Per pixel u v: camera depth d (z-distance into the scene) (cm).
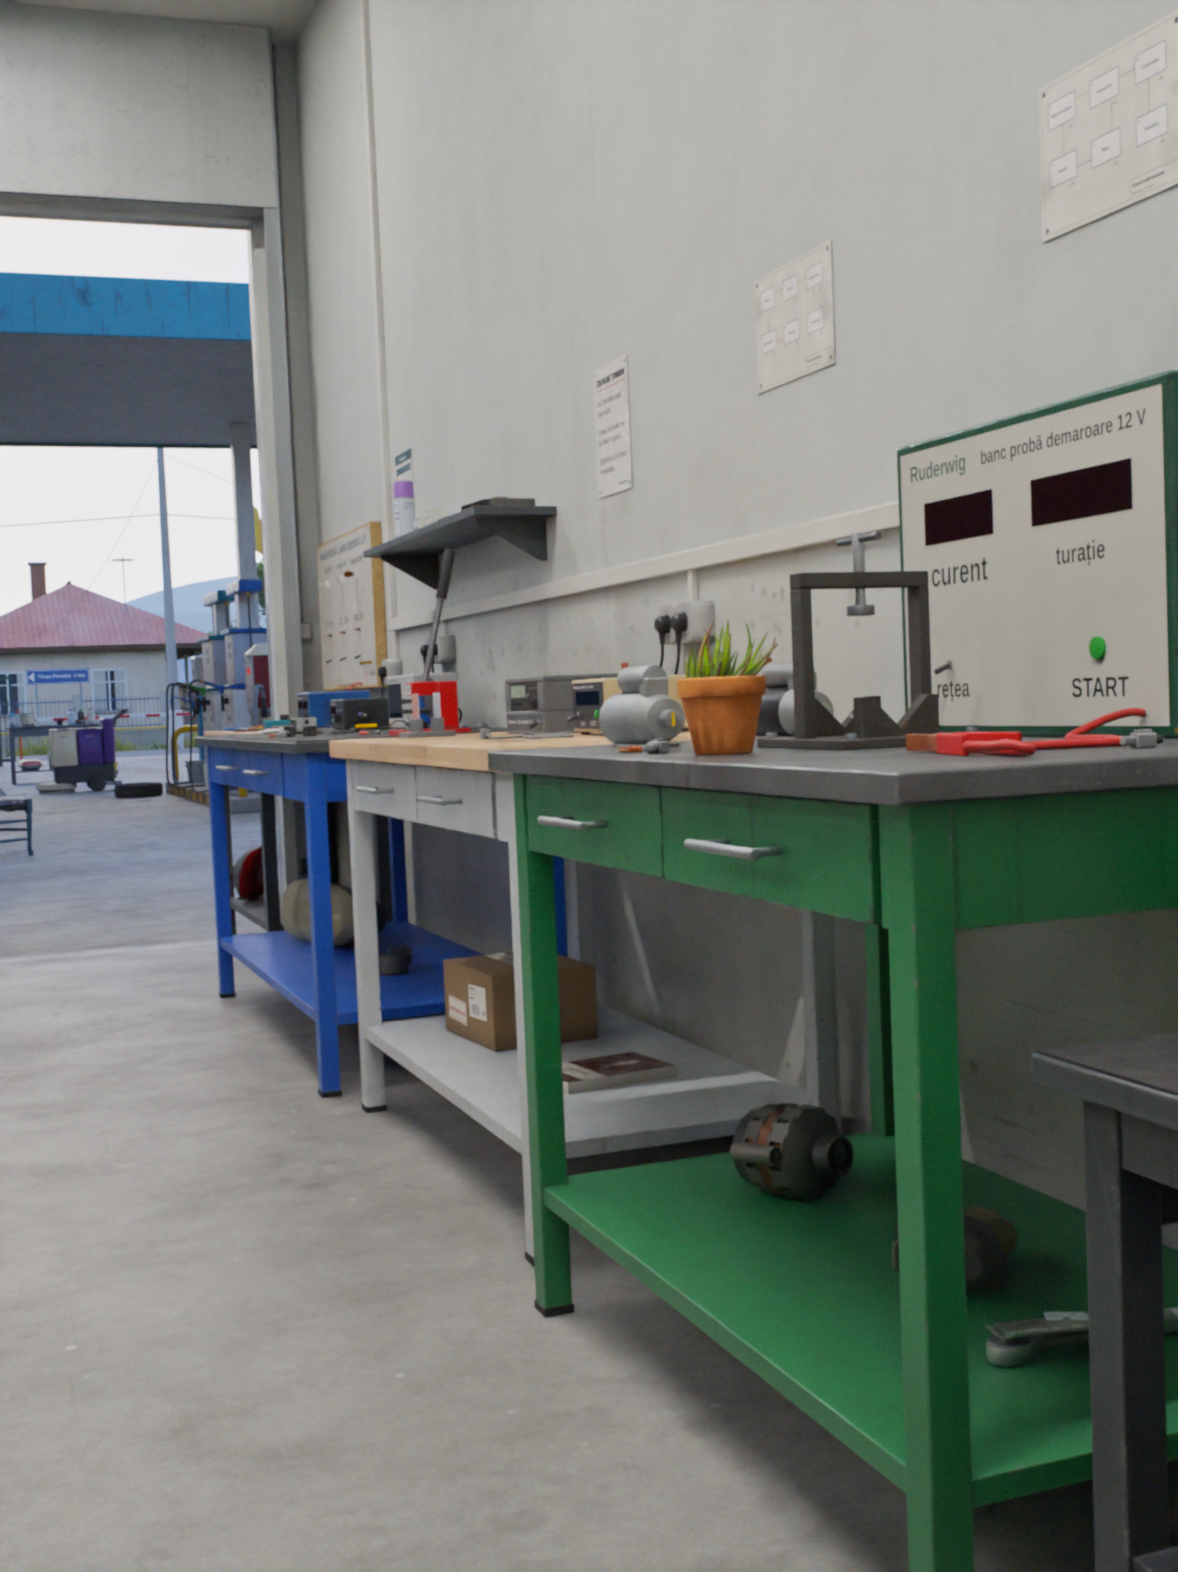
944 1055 155.6
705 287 344.7
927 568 244.2
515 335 456.0
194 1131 384.9
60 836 1362.9
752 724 206.5
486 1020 363.1
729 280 334.4
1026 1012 255.3
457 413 509.6
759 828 181.9
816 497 306.6
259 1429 224.0
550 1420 223.1
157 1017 531.5
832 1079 301.7
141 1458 216.8
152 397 1771.8
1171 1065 138.6
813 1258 221.8
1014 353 248.7
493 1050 360.6
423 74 522.5
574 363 416.1
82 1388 240.2
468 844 524.6
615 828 221.2
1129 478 201.9
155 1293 278.3
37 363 1578.7
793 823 174.6
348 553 634.5
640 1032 374.7
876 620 289.5
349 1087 422.8
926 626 220.7
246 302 1493.0
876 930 278.5
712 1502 198.7
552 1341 250.4
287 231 694.8
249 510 1958.4
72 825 1495.7
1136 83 220.4
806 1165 243.2
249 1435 222.3
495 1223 308.0
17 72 639.6
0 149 638.5
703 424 349.3
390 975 466.6
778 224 314.1
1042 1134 253.3
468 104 482.6
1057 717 217.7
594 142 395.8
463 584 513.8
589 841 230.5
